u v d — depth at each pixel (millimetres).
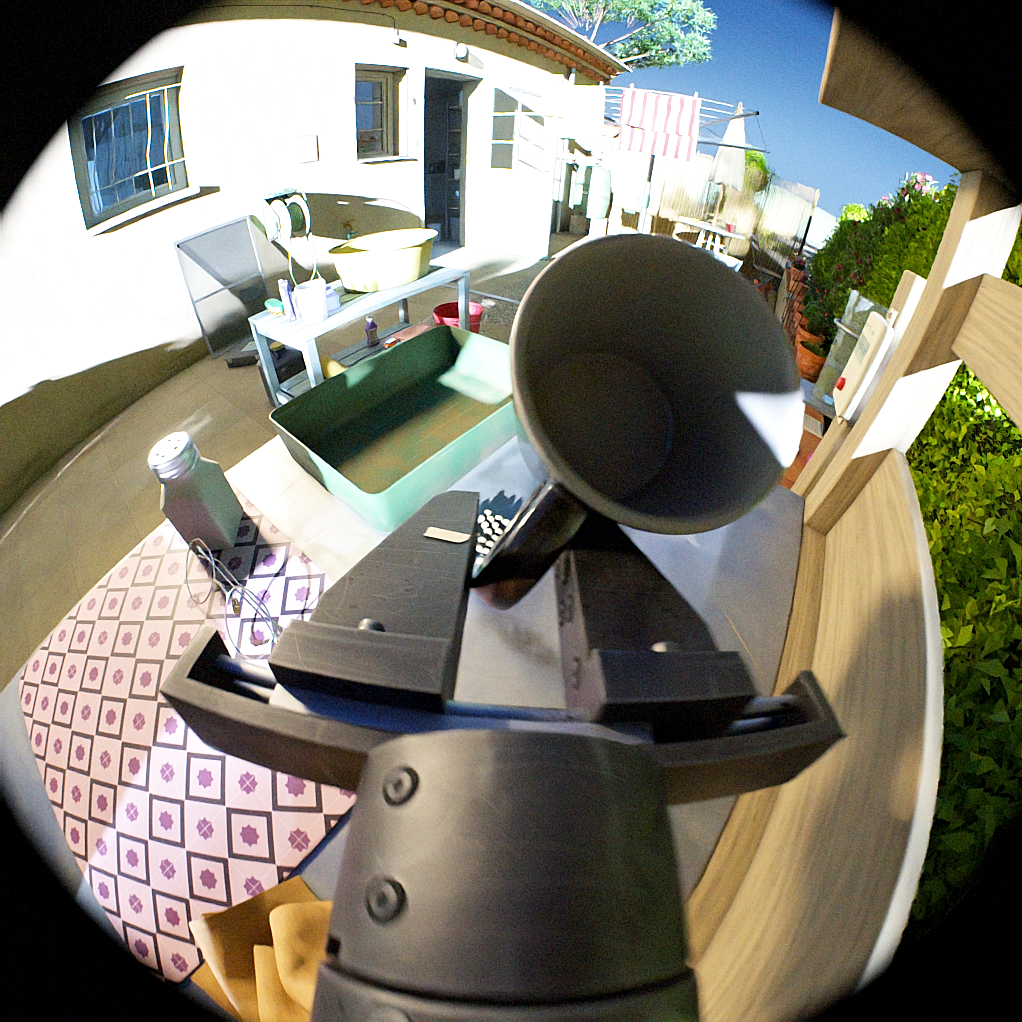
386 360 407
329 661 66
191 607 241
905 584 167
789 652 252
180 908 99
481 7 1813
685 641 88
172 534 283
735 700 67
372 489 333
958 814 243
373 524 297
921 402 208
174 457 215
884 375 243
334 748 58
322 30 1303
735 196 4093
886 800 95
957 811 265
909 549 176
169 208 1464
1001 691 307
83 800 118
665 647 79
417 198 3130
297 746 59
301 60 1405
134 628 218
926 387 199
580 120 1622
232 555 277
